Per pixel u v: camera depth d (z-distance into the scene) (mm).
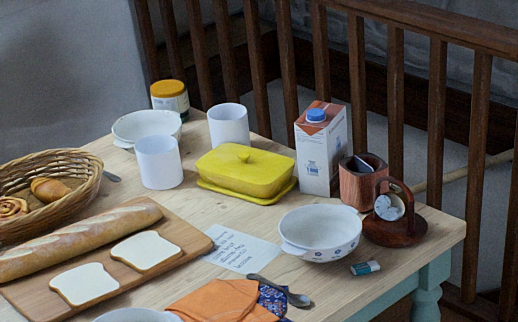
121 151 2064
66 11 2768
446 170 3881
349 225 1732
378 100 3905
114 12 2884
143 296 1664
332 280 1666
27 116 2840
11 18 2657
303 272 1689
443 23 2073
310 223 1756
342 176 1804
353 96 2422
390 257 1707
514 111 3447
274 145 2043
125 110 3087
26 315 1621
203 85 2856
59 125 2935
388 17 2167
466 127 3652
